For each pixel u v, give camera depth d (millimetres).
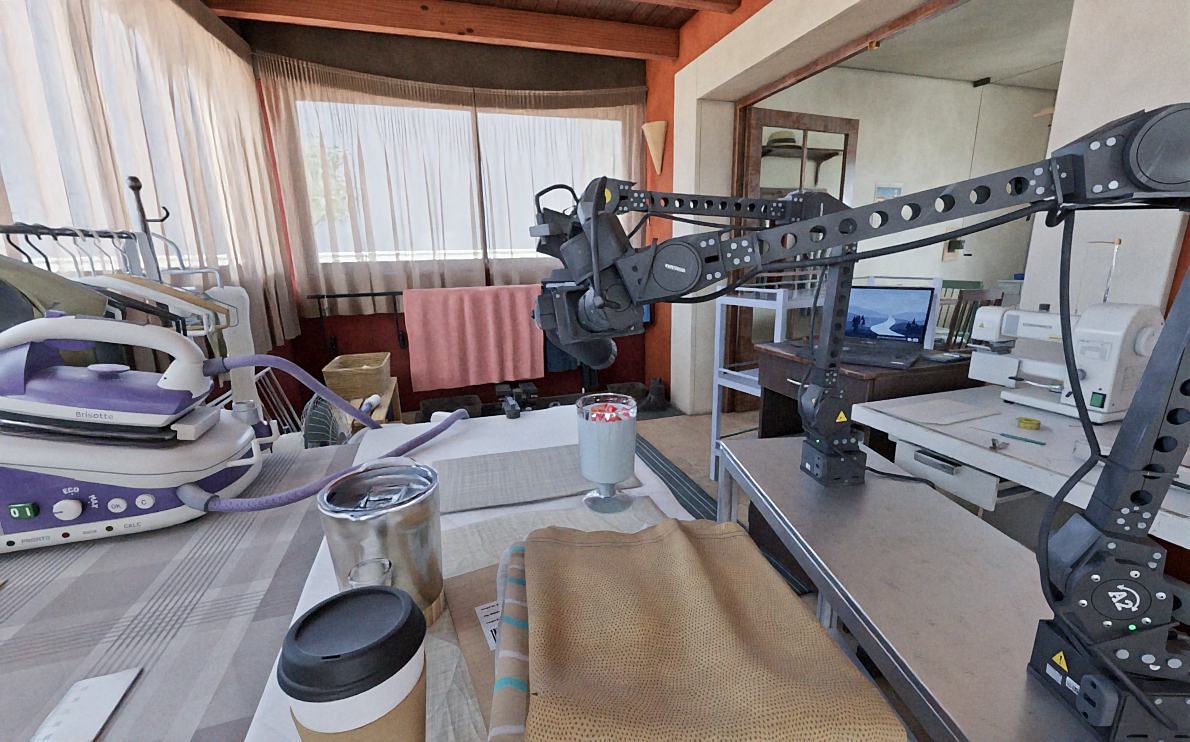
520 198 3710
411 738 247
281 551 532
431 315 3508
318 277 3437
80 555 533
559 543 423
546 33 3067
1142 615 458
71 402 562
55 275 774
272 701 325
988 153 4522
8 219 1157
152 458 556
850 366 1425
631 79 3827
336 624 242
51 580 492
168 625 426
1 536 519
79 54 1461
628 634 321
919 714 562
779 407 1875
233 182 2492
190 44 2175
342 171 3348
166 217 1172
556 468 662
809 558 813
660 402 3735
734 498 1271
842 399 979
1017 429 1103
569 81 3693
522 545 433
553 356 3846
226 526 585
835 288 952
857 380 1389
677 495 2437
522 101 3575
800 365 1606
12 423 552
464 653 353
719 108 3195
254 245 2837
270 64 3085
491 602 404
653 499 579
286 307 3181
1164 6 1154
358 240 3429
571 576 377
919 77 4118
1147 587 452
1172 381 432
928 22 3138
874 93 4021
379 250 3478
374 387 2640
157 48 1900
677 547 409
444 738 295
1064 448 995
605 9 3020
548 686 269
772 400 1858
